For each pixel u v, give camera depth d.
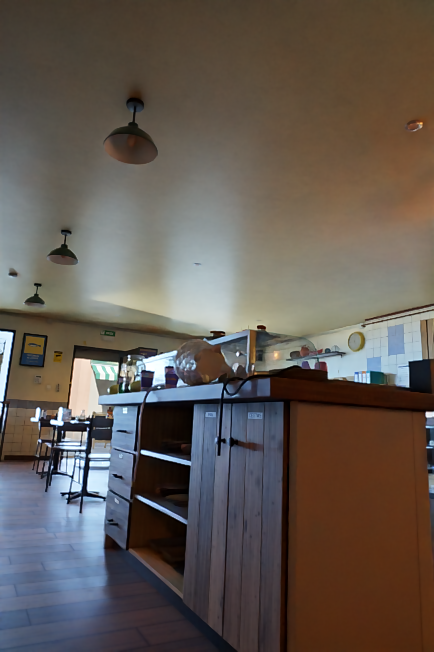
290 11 2.020
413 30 2.085
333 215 3.932
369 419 1.524
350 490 1.436
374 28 2.084
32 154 3.233
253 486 1.506
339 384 1.452
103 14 2.081
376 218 3.948
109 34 2.188
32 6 2.058
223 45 2.219
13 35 2.221
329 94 2.510
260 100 2.583
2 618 1.841
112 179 3.518
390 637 1.413
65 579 2.313
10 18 2.127
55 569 2.456
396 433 1.572
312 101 2.570
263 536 1.419
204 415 1.894
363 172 3.253
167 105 2.661
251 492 1.512
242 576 1.488
